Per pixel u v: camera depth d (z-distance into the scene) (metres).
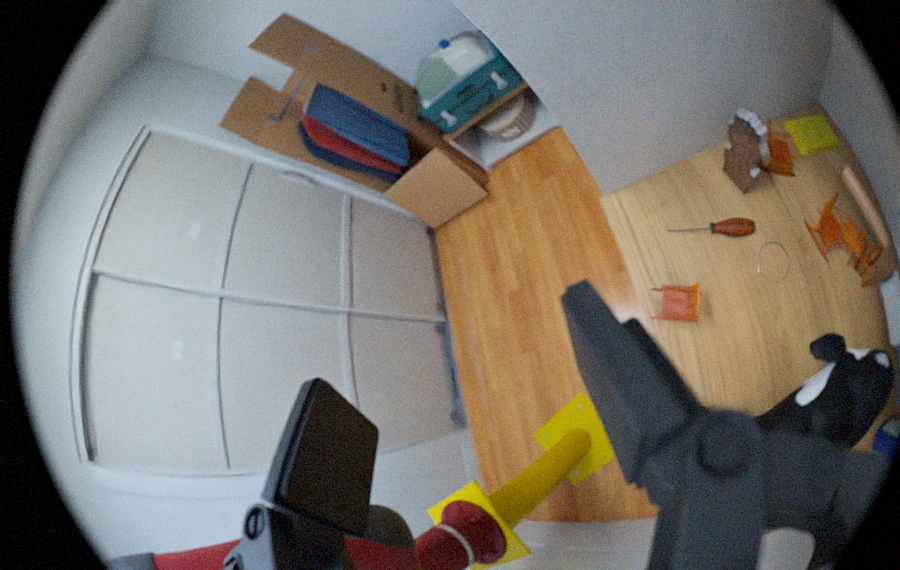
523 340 1.484
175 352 0.641
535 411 1.366
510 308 1.566
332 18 0.928
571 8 0.146
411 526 1.040
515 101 1.400
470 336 1.714
